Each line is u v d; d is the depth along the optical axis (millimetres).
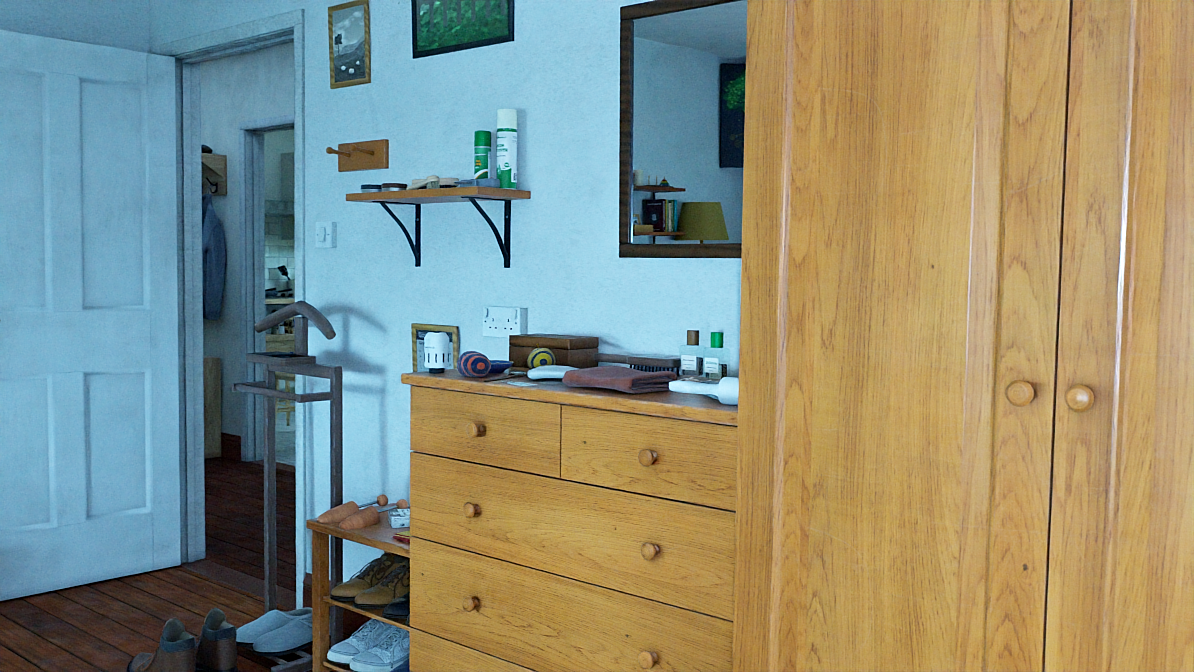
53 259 3824
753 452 1670
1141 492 1311
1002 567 1423
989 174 1419
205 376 6570
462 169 3087
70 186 3853
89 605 3749
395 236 3297
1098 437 1338
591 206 2774
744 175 1660
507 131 2866
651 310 2660
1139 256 1305
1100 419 1335
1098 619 1346
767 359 1647
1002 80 1405
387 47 3285
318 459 3609
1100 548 1341
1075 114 1340
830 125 1562
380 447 3387
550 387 2264
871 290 1531
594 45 2745
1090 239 1334
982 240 1427
